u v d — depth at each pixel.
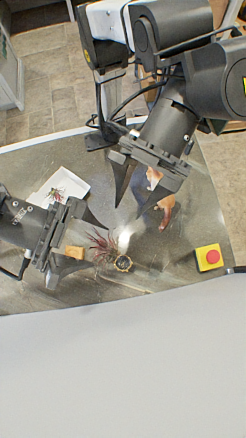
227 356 0.138
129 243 0.668
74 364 0.181
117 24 0.247
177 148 0.233
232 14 0.664
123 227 0.680
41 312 0.603
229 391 0.098
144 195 0.703
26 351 0.235
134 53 0.244
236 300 0.295
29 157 0.749
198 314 0.278
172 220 0.682
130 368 0.156
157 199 0.266
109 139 0.718
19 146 0.765
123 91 1.756
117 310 0.453
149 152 0.218
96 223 0.306
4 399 0.124
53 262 0.276
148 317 0.330
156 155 0.211
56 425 0.094
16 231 0.233
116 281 0.642
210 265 0.593
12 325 0.429
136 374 0.143
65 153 0.747
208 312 0.274
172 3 0.166
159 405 0.100
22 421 0.099
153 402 0.104
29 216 0.239
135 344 0.213
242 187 1.523
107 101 0.506
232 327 0.193
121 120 0.611
